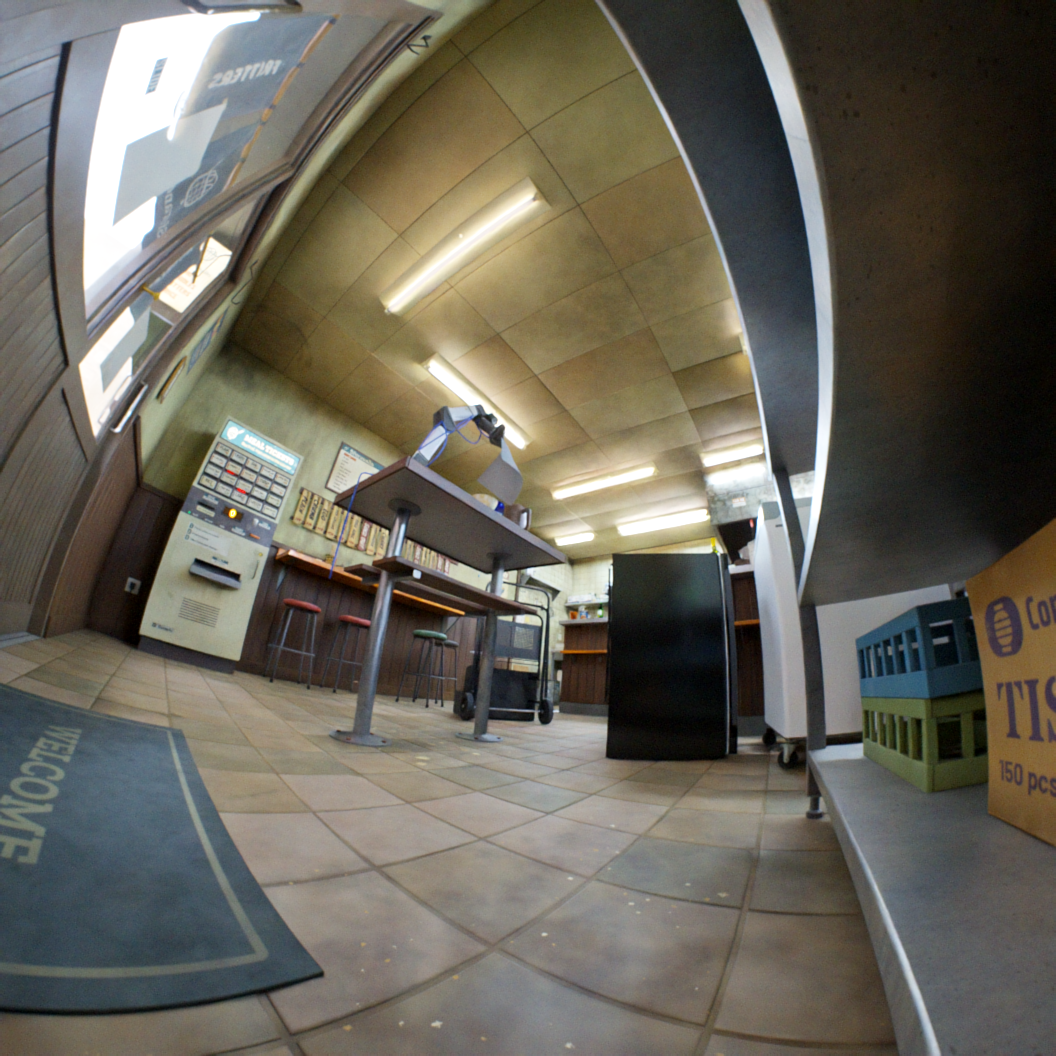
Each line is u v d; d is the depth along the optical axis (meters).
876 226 0.084
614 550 5.722
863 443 0.203
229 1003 0.074
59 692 0.379
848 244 0.096
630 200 1.401
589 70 0.846
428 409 3.049
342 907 0.229
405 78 0.856
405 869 0.336
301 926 0.182
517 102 1.000
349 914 0.222
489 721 2.176
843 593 0.547
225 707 0.923
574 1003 0.146
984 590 0.163
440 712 2.323
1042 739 0.080
